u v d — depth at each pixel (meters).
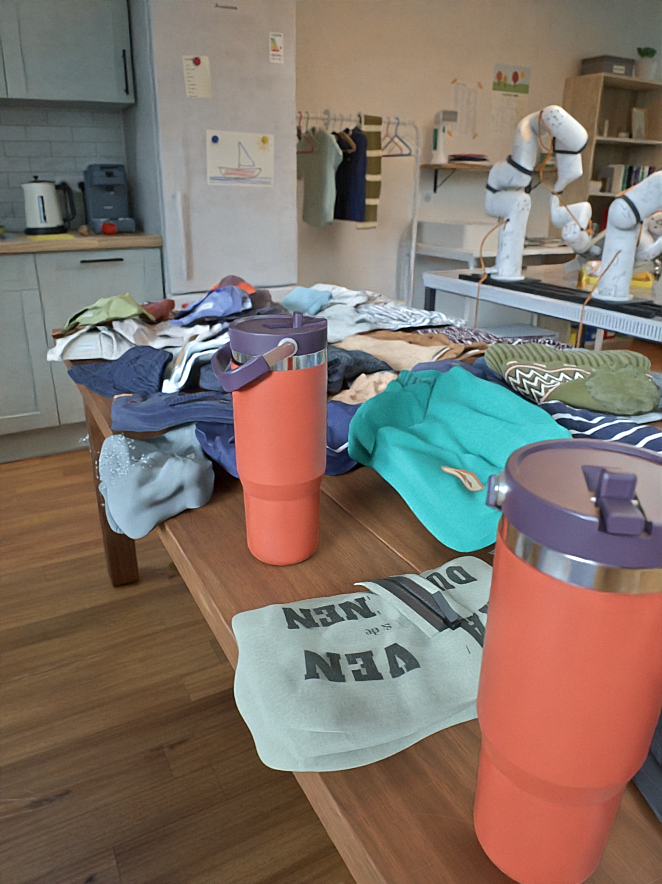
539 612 0.274
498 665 0.305
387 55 3.457
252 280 2.851
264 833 1.173
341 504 0.774
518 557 0.279
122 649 1.645
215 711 1.453
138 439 0.904
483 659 0.326
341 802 0.397
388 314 1.727
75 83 2.538
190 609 1.805
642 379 0.856
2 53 2.394
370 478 0.842
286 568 0.644
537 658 0.281
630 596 0.253
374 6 3.331
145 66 2.475
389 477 0.703
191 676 1.557
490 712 0.317
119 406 0.871
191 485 0.738
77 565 2.006
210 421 0.911
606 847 0.368
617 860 0.360
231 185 2.665
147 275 2.700
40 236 2.547
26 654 1.620
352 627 0.496
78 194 2.973
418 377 0.884
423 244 3.698
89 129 2.908
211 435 0.851
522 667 0.289
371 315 1.741
